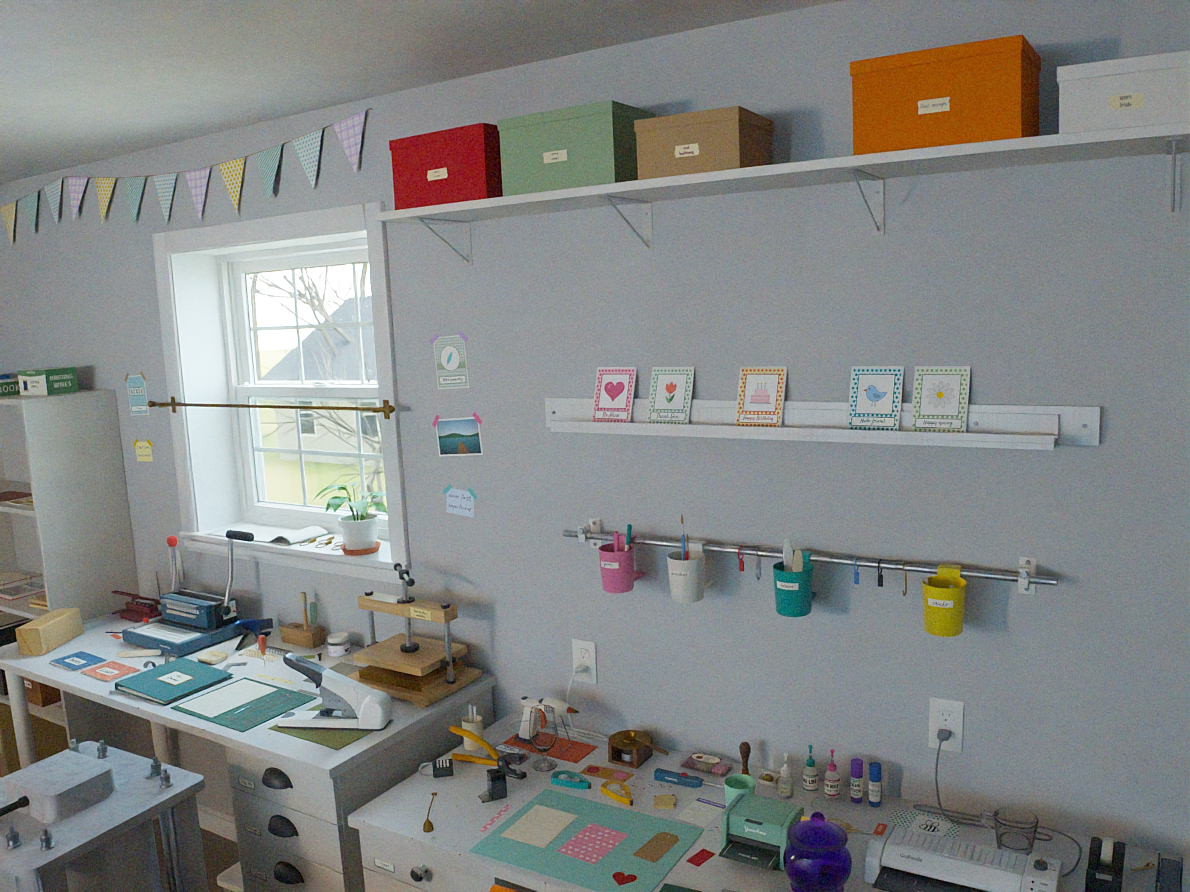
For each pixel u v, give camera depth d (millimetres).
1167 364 1678
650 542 2230
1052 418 1768
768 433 1990
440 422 2588
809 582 1980
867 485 2002
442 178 2204
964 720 1967
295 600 3019
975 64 1580
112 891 1953
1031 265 1773
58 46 1903
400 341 2621
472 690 2532
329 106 2627
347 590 2884
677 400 2177
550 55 2212
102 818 1935
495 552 2557
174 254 3093
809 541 2089
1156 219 1652
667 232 2155
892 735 2054
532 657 2546
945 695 1981
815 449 2050
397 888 2070
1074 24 1671
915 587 1981
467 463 2562
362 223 2614
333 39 1992
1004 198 1779
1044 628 1857
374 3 1774
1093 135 1487
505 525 2526
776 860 1803
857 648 2067
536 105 2283
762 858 1812
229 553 2978
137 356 3270
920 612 1983
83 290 3387
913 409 1900
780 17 1946
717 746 2289
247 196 2858
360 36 1982
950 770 1998
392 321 2626
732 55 2012
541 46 2132
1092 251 1714
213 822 3441
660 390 2204
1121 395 1725
